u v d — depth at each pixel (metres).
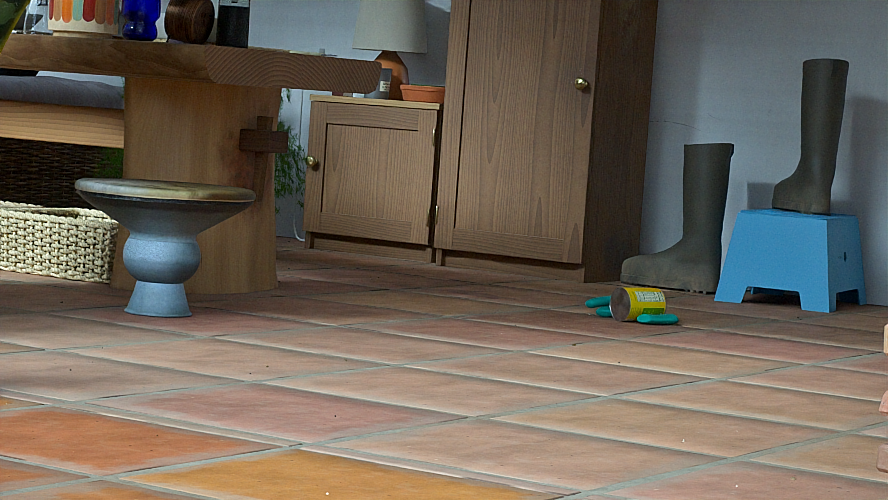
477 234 6.112
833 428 3.456
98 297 4.667
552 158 5.991
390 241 6.395
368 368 3.798
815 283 5.603
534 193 6.023
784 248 5.645
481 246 6.106
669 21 6.255
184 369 3.604
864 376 4.206
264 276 5.096
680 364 4.188
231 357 3.805
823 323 5.281
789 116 6.069
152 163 4.862
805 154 5.734
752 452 3.147
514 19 6.045
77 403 3.156
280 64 4.833
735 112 6.154
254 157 4.997
